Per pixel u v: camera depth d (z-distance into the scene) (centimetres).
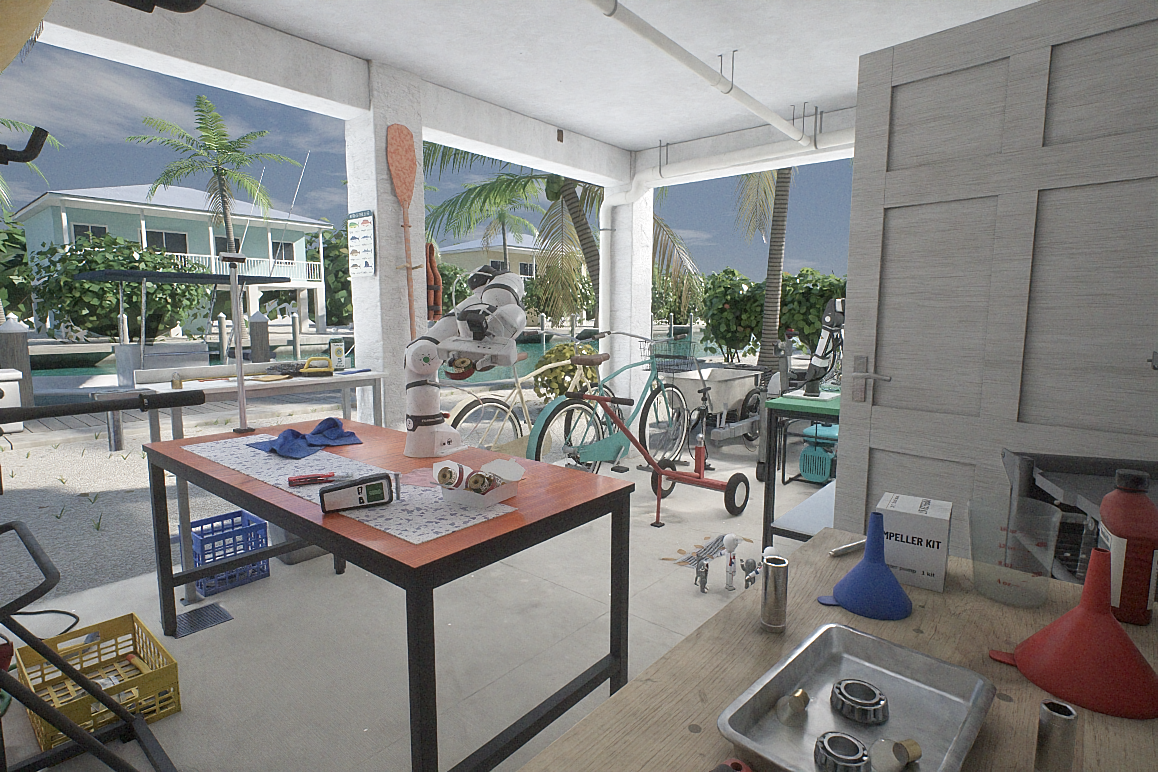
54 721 116.1
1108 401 154.1
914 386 187.8
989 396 172.1
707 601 254.8
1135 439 149.8
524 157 396.4
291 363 311.7
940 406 182.8
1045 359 163.0
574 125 408.5
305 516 143.1
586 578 276.3
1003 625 70.3
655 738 51.5
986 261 171.2
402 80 315.2
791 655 58.7
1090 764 48.7
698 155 439.0
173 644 220.7
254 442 221.5
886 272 191.2
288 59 274.0
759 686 53.8
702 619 239.9
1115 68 148.2
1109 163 149.4
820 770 47.4
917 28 267.1
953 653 64.5
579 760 48.9
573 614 243.5
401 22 263.2
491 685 197.2
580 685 162.0
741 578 276.9
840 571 84.7
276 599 255.3
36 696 114.2
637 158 473.4
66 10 215.4
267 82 268.1
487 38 278.4
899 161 185.9
